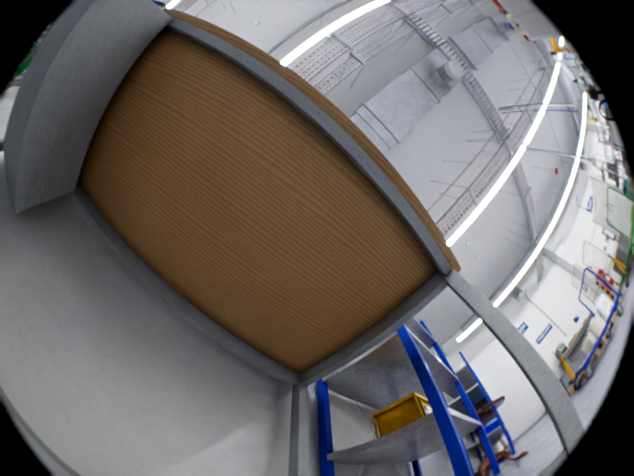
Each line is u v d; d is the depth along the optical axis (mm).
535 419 1330
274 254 571
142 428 285
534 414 1469
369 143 462
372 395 942
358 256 571
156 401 380
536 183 3577
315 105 389
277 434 559
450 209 2882
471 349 4658
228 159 479
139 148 452
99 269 494
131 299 546
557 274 2990
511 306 4223
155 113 418
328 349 704
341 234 548
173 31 308
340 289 610
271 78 364
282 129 453
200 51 355
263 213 530
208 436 403
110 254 569
